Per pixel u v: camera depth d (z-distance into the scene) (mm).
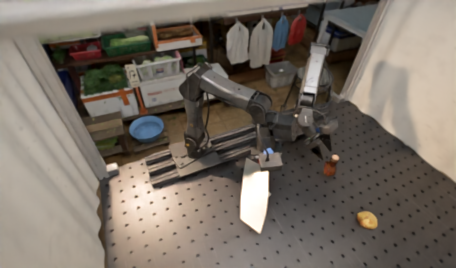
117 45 2214
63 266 543
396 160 1164
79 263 630
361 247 866
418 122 1162
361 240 884
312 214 950
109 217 915
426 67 1061
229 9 201
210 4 192
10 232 401
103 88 2037
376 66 1281
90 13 161
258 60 2589
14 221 423
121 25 174
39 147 586
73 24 161
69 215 629
